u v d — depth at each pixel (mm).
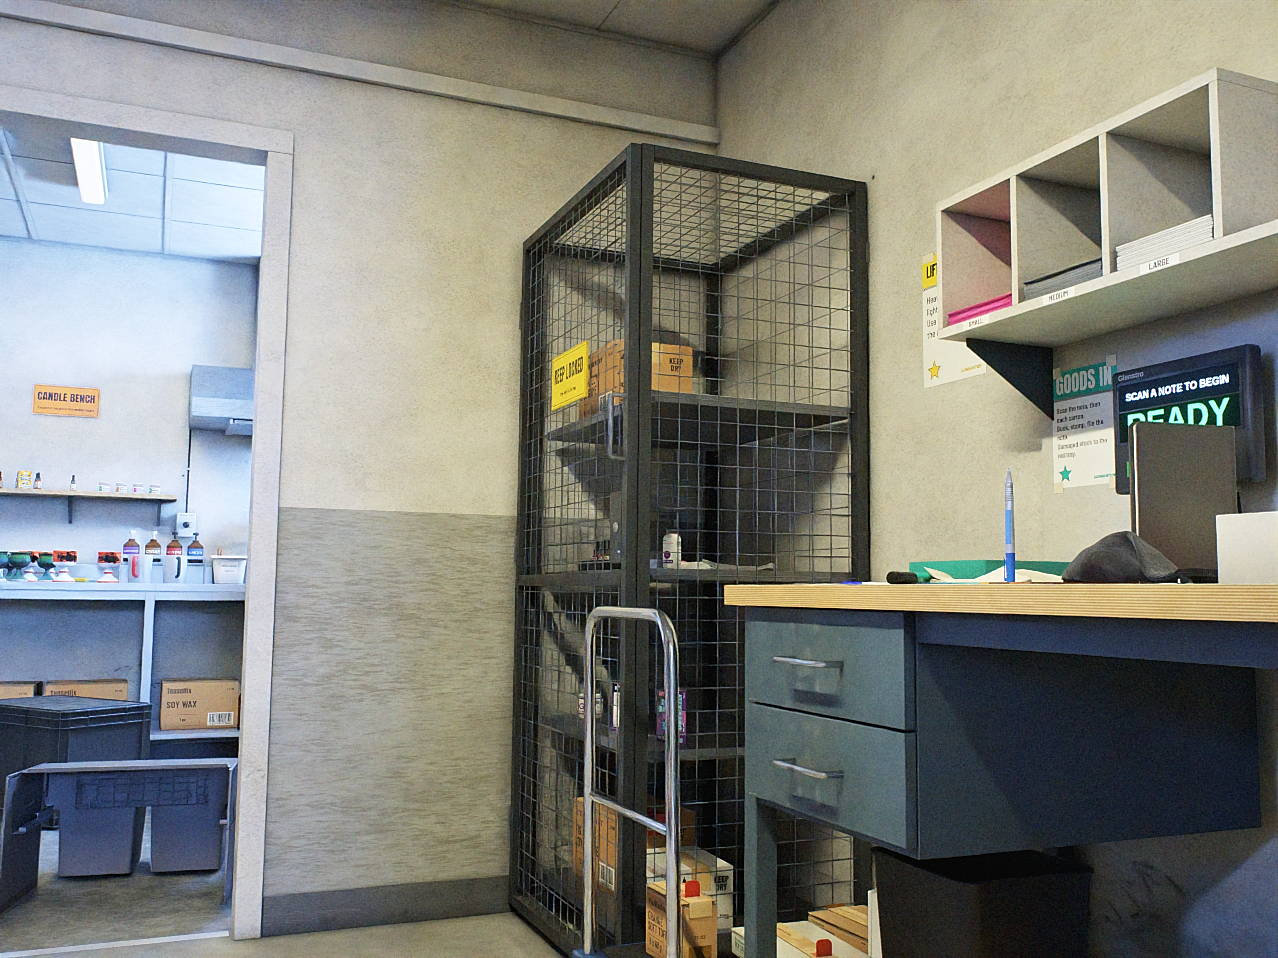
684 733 2607
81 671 5603
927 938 1665
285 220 3069
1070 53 2205
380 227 3183
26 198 5081
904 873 1715
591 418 2943
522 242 3343
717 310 3521
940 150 2564
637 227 2558
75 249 5751
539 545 3286
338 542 3066
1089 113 2151
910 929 1702
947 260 2125
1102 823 1574
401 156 3223
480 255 3290
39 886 3368
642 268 2554
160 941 2857
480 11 3352
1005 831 1509
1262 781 1753
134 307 5836
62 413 5659
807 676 1684
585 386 2783
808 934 2256
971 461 2415
